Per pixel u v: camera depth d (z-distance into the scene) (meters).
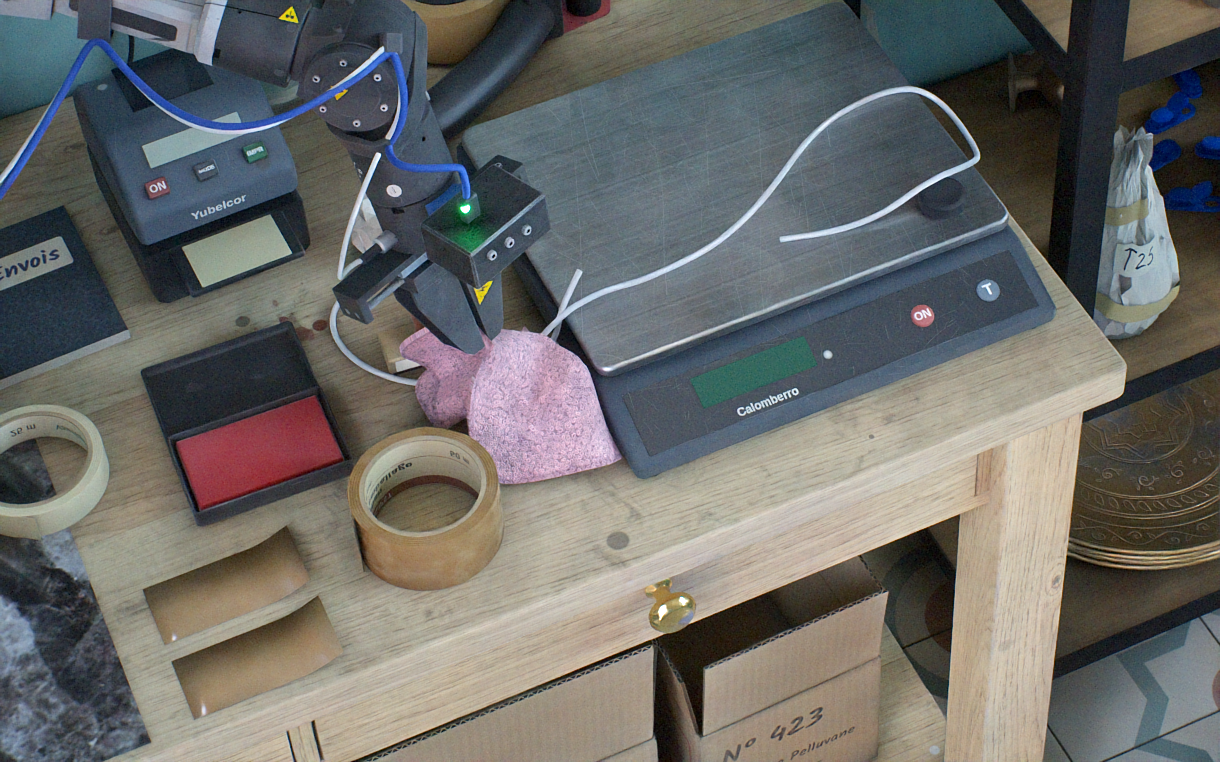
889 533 1.880
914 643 2.632
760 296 1.780
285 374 1.821
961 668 2.096
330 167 1.962
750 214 1.828
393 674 1.667
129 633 1.681
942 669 2.607
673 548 1.708
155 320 1.865
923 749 2.290
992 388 1.787
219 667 1.659
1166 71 1.934
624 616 1.803
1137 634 2.492
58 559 1.721
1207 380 2.656
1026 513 1.902
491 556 1.704
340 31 1.565
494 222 1.596
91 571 1.716
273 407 1.791
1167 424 2.619
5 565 1.719
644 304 1.780
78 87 1.868
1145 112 2.418
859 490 1.753
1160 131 2.397
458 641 1.673
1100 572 2.532
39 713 1.639
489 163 1.710
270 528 1.734
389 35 1.563
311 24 1.578
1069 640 2.480
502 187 1.617
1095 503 2.557
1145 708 2.565
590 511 1.731
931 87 2.454
